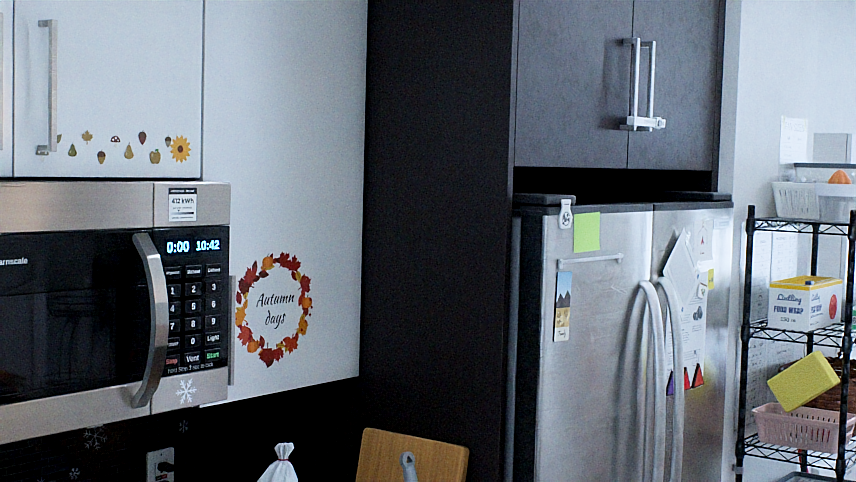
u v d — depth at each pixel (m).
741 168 3.069
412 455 2.293
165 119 2.022
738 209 3.070
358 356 2.479
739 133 3.043
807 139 3.455
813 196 3.121
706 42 2.940
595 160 2.523
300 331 2.329
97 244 1.830
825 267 4.736
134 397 1.896
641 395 2.612
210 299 2.024
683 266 2.722
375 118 2.439
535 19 2.295
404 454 2.281
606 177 3.199
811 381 2.966
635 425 2.596
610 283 2.453
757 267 3.200
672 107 2.808
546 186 3.312
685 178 3.062
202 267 2.008
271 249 2.250
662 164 2.785
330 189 2.374
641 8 2.648
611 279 2.456
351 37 2.396
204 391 2.029
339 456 2.535
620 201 3.057
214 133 2.114
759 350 3.251
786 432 3.067
